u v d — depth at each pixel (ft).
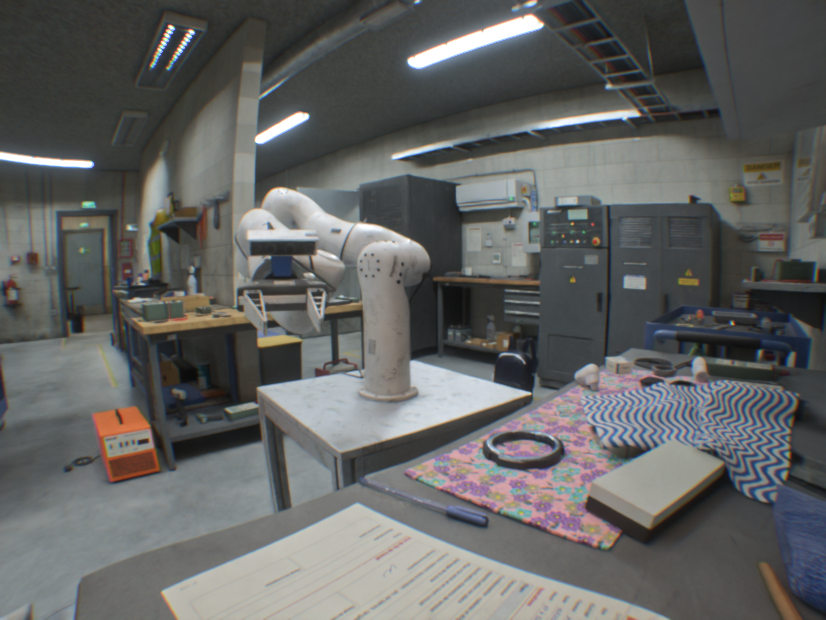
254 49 8.208
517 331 14.669
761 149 8.799
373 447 2.154
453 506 1.293
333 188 22.498
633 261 9.506
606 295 10.104
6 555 4.087
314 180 23.773
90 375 12.013
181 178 11.577
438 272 15.841
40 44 7.975
